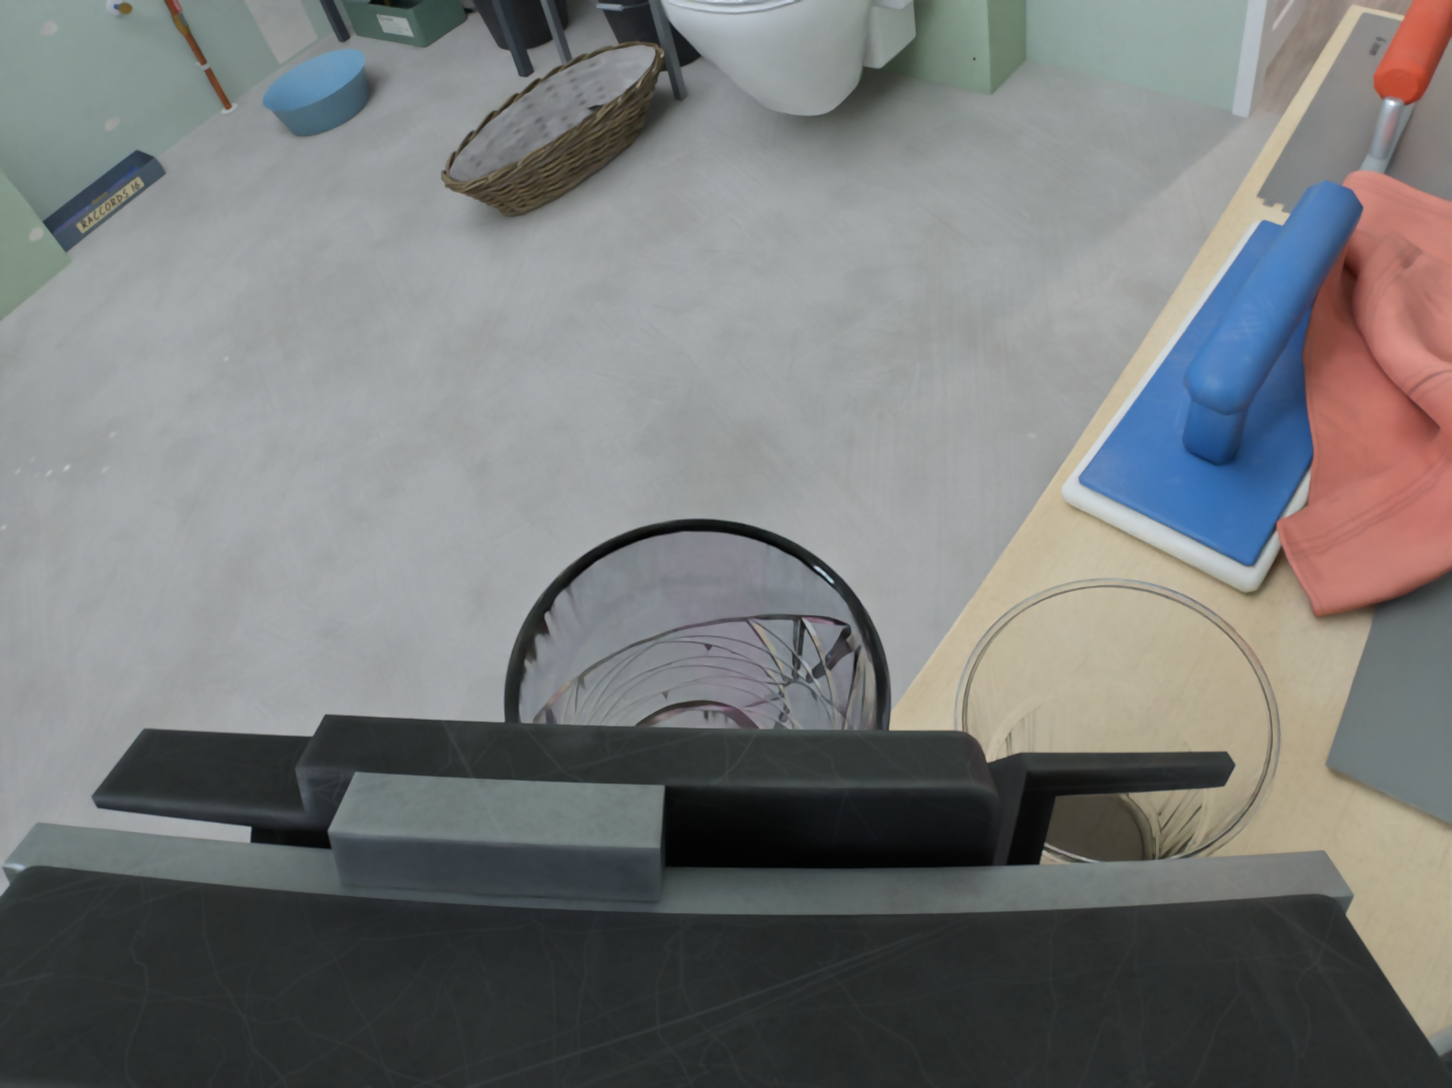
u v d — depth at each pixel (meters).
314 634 1.526
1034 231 1.759
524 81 2.462
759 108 2.165
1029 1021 0.059
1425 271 0.490
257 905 0.065
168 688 1.519
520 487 1.623
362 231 2.187
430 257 2.065
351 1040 0.056
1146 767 0.082
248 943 0.062
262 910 0.065
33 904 0.063
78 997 0.057
